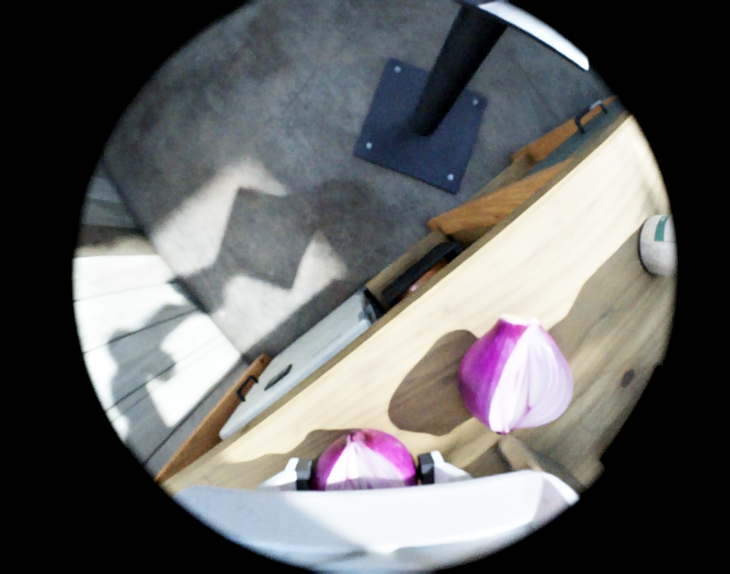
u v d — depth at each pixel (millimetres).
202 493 113
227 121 978
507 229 199
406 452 166
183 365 752
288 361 764
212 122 973
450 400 203
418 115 920
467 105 1038
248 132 989
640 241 204
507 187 518
